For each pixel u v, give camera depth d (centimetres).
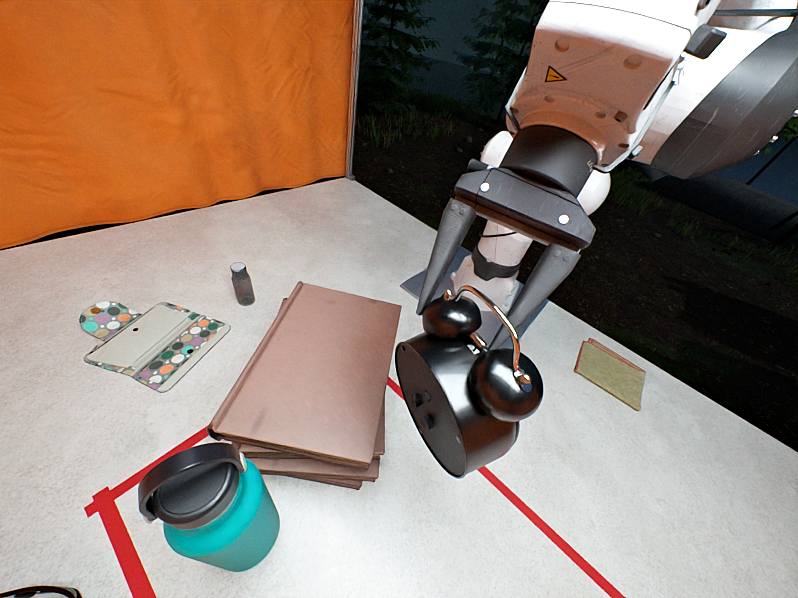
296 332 42.5
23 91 53.9
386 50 484.1
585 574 42.2
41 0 50.0
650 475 54.7
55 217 66.6
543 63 15.6
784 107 20.7
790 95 20.3
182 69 67.5
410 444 50.0
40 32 51.4
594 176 50.9
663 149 24.8
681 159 24.6
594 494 50.2
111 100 62.0
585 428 58.9
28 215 63.1
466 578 39.3
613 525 47.4
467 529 43.1
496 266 68.3
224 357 54.5
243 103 80.1
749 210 542.3
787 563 48.8
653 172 795.3
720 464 59.3
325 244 85.0
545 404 61.0
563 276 20.2
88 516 36.6
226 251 74.8
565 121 18.4
